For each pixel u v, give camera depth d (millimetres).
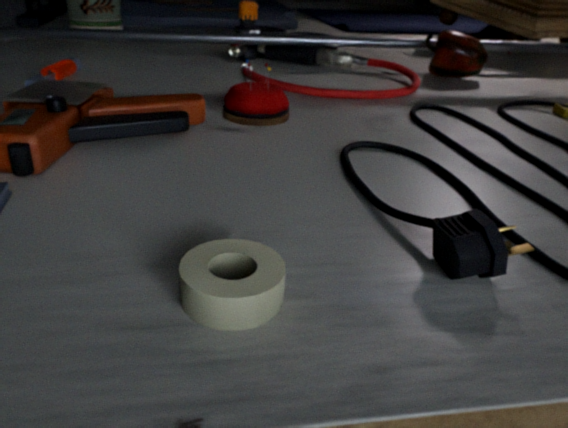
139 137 503
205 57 899
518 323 270
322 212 375
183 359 233
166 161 450
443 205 397
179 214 361
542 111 677
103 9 1069
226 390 218
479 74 887
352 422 207
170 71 781
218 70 806
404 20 1604
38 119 424
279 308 267
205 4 1557
